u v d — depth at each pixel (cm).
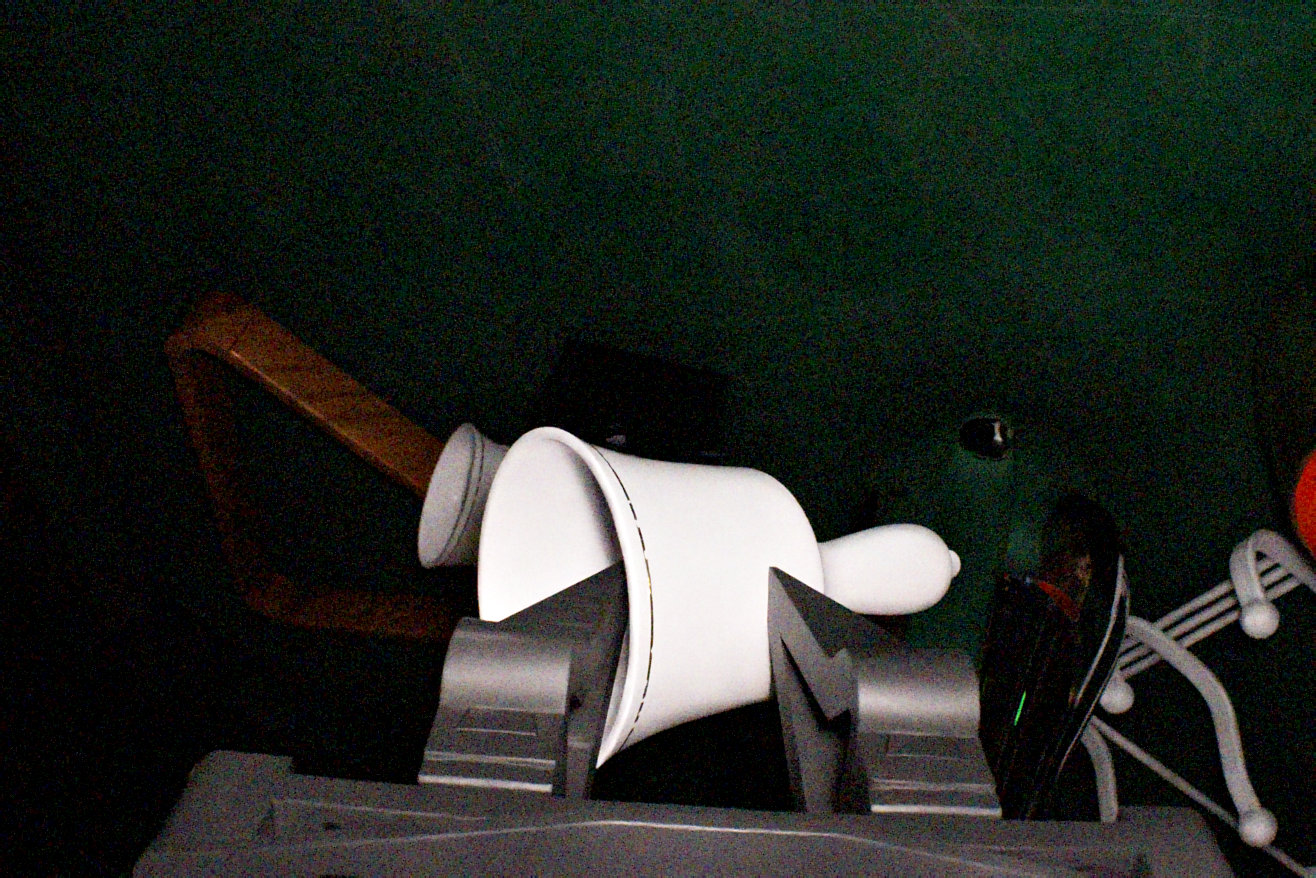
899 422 52.3
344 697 101.5
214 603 94.6
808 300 48.3
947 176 41.5
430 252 53.2
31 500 80.4
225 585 90.8
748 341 51.3
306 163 51.2
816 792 21.0
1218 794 68.9
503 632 18.3
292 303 59.5
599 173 46.5
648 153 45.0
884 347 49.0
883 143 41.3
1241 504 49.2
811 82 40.3
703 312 50.8
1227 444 46.9
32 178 58.1
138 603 89.6
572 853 14.0
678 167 45.1
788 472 57.5
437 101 46.1
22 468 76.9
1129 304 43.1
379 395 63.4
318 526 77.7
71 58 50.3
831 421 53.6
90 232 60.2
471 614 77.6
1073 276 43.0
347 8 43.8
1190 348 43.7
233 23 46.0
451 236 52.0
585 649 19.3
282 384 60.1
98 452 80.2
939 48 37.7
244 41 46.6
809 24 38.5
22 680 440.1
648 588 22.9
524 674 17.9
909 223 43.6
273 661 100.4
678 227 47.5
